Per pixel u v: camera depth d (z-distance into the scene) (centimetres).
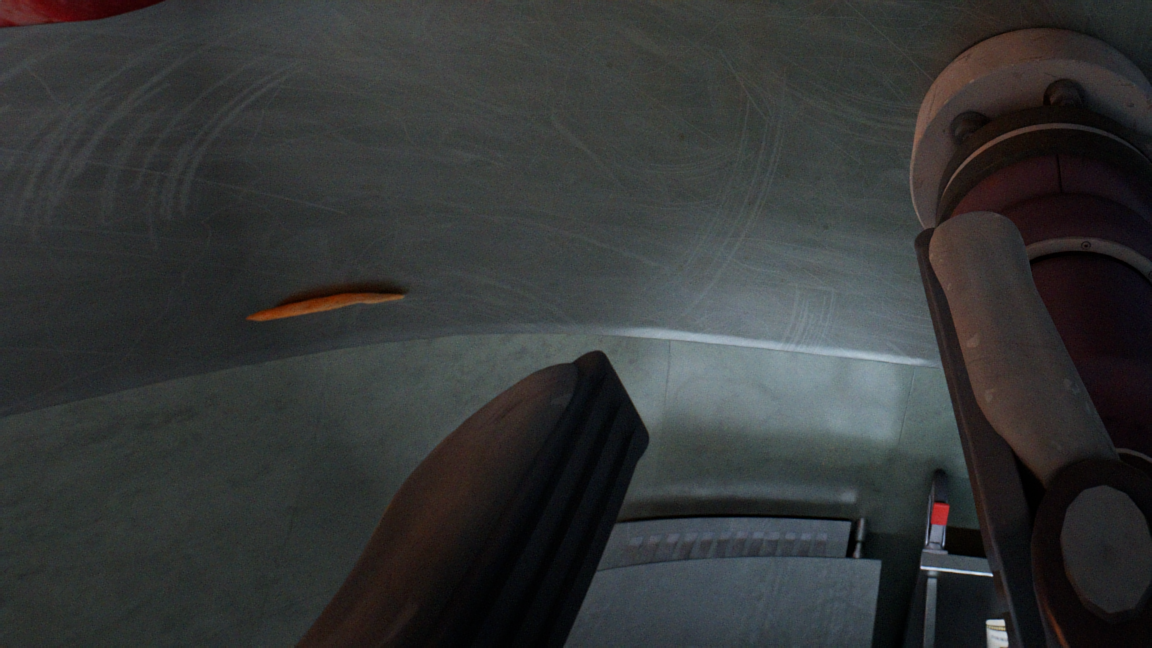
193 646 178.5
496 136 44.1
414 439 168.9
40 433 158.1
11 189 43.7
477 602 6.4
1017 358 6.7
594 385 7.8
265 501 169.5
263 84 42.2
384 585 6.6
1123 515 5.2
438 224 46.3
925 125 39.5
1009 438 6.0
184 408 159.7
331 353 158.8
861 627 162.4
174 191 44.3
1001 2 41.6
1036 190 32.0
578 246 47.5
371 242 46.4
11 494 161.6
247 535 171.7
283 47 41.4
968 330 7.0
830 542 181.6
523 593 6.7
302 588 178.1
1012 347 6.8
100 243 45.2
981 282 7.6
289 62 41.7
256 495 168.7
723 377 169.3
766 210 46.9
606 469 7.7
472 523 6.7
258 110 42.7
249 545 172.6
